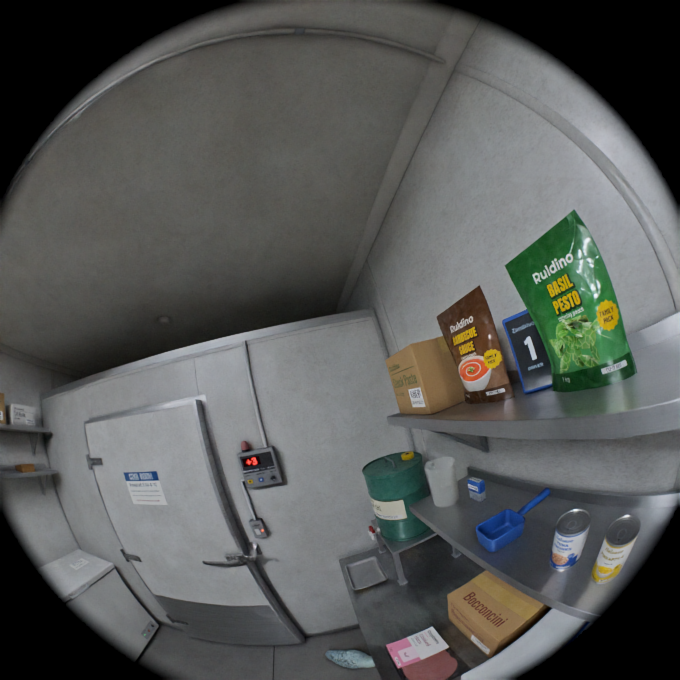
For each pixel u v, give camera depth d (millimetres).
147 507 786
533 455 440
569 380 217
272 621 681
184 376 1106
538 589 114
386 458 955
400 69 251
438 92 308
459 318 472
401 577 642
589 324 172
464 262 595
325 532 1016
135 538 685
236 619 633
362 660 383
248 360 1175
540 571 153
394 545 723
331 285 1641
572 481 293
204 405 1088
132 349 1524
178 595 605
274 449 1092
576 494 261
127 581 530
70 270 491
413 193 700
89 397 917
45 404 742
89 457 755
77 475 720
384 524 797
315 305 1915
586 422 131
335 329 1315
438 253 698
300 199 799
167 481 866
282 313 1889
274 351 1228
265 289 1440
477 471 674
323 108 405
